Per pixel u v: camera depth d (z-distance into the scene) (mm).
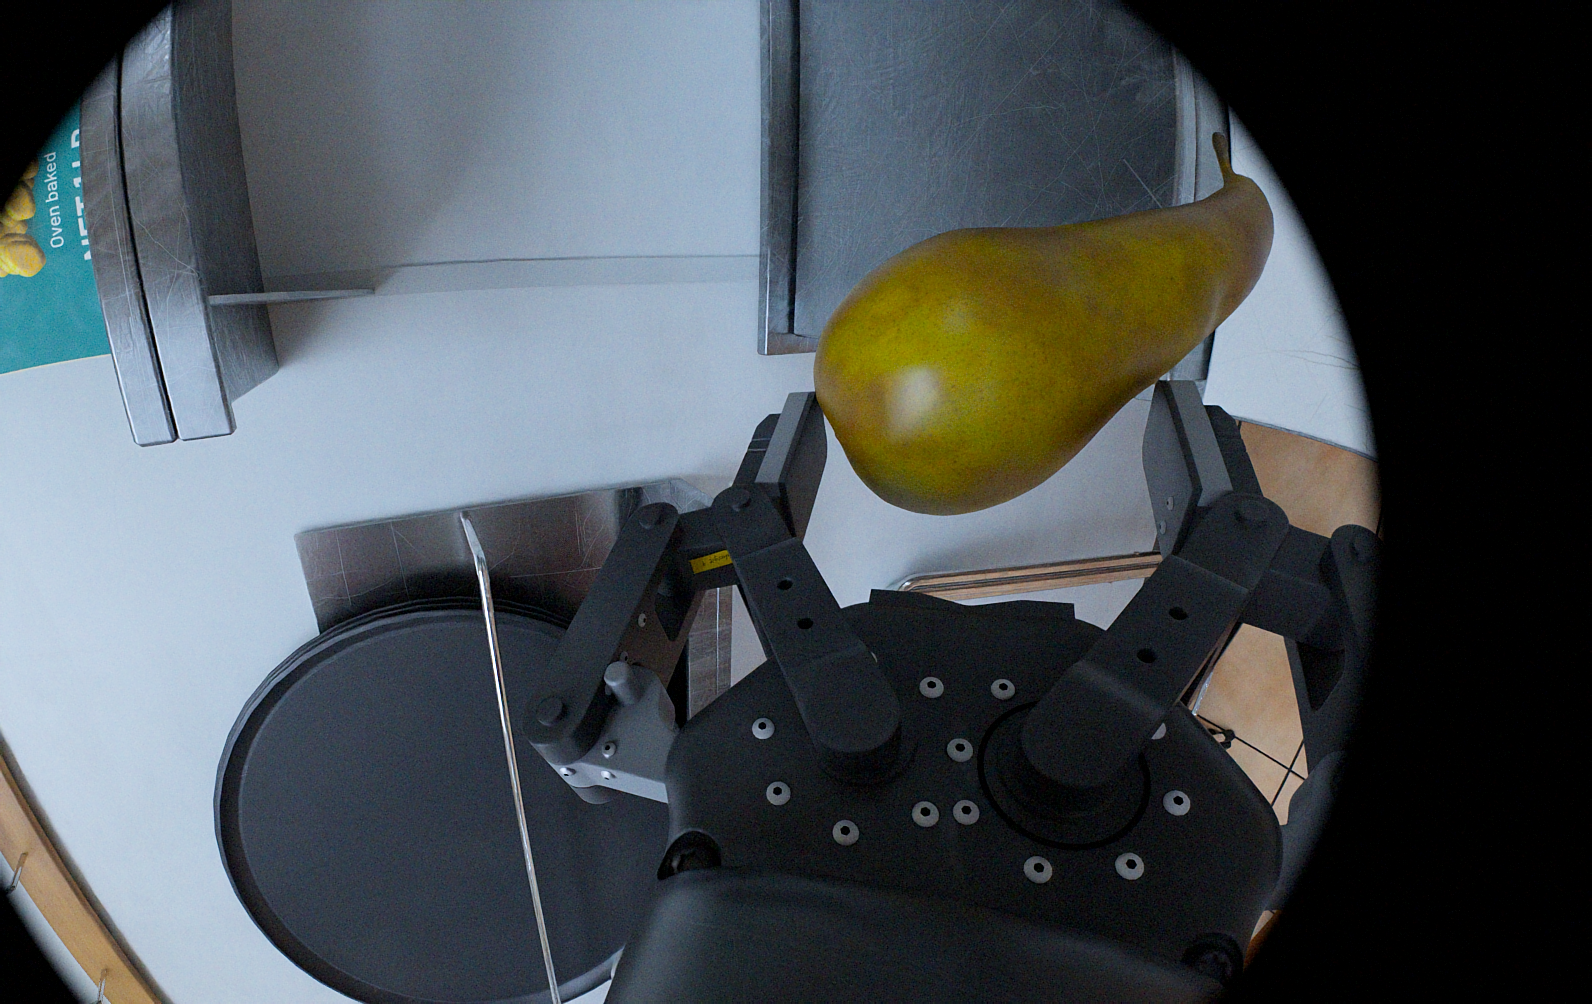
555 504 659
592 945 852
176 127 223
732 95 584
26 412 464
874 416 124
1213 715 1145
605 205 583
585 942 847
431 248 543
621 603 120
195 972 716
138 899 654
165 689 590
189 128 315
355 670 616
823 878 57
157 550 545
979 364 110
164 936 683
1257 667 1051
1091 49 312
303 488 576
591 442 662
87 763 583
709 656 655
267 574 591
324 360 545
